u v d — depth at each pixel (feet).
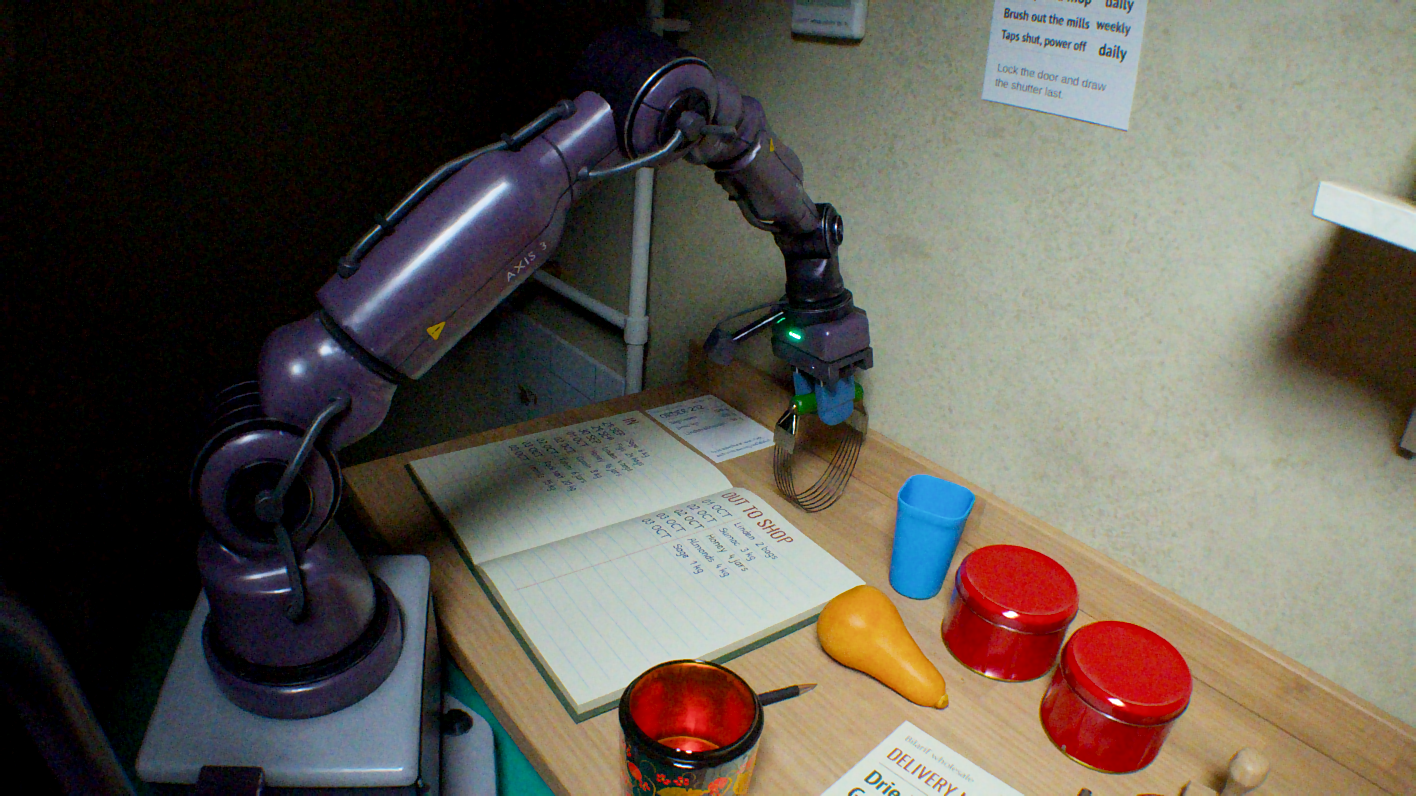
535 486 2.706
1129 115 1.928
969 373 2.557
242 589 1.277
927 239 2.571
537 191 1.348
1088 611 2.292
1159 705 1.639
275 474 1.234
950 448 2.681
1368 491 1.607
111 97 3.318
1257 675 1.863
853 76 2.641
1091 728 1.716
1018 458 2.471
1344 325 1.597
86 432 3.829
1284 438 1.776
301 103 4.006
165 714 1.306
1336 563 1.697
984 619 1.995
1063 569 2.135
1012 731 1.865
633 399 3.456
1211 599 2.010
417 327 1.313
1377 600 1.610
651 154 1.436
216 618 1.341
